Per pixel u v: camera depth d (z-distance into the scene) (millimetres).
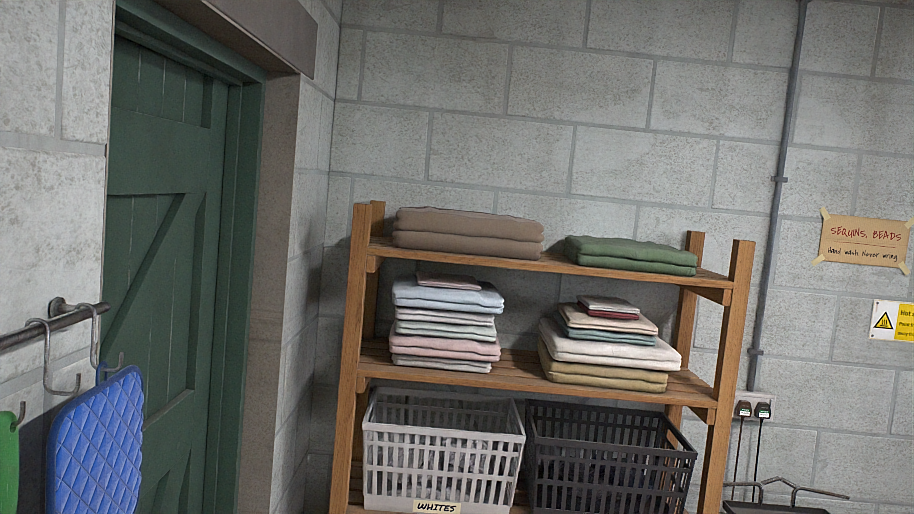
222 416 1781
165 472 1519
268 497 1839
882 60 2238
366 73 2226
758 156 2264
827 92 2246
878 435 2361
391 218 2272
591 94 2239
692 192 2274
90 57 755
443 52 2222
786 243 2293
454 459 2096
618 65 2232
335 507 1926
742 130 2255
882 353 2331
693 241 2241
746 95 2245
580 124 2250
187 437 1637
